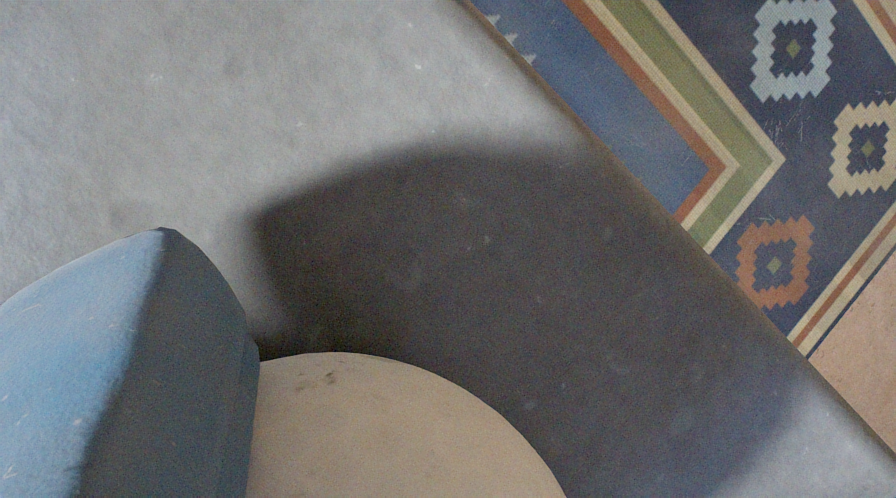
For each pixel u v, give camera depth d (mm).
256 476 60
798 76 1079
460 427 67
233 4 80
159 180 82
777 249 1138
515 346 100
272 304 89
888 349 1267
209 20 80
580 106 984
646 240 103
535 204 96
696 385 111
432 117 89
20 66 75
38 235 79
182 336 55
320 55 84
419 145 90
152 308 55
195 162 82
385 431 63
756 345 113
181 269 60
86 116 78
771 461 119
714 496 117
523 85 93
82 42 76
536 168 95
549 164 96
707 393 112
